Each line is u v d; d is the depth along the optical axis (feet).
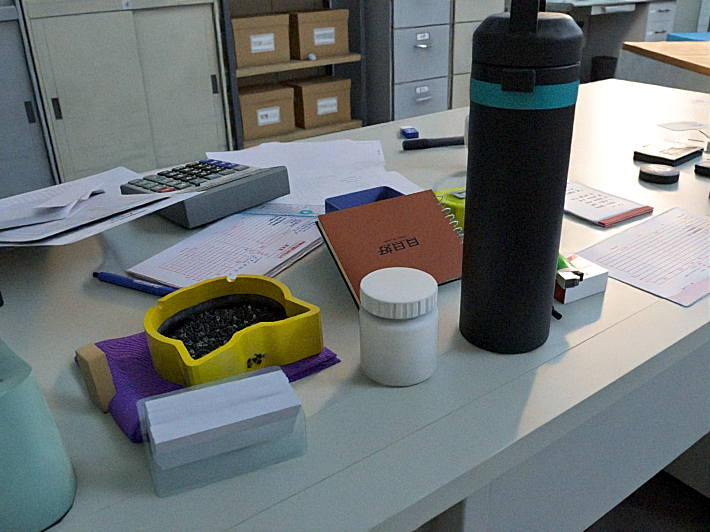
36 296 2.125
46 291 2.156
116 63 9.725
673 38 13.316
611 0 14.726
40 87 9.205
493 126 1.493
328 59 11.941
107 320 1.968
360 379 1.658
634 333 1.813
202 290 1.869
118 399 1.540
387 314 1.539
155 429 1.226
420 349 1.583
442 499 1.336
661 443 3.066
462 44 12.885
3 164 9.340
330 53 12.167
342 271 2.020
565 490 2.602
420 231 2.153
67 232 2.088
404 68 12.248
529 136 1.468
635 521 4.178
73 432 1.496
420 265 2.081
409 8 11.831
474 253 1.668
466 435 1.452
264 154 3.524
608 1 14.652
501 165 1.517
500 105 1.460
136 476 1.362
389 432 1.470
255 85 12.341
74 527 1.237
